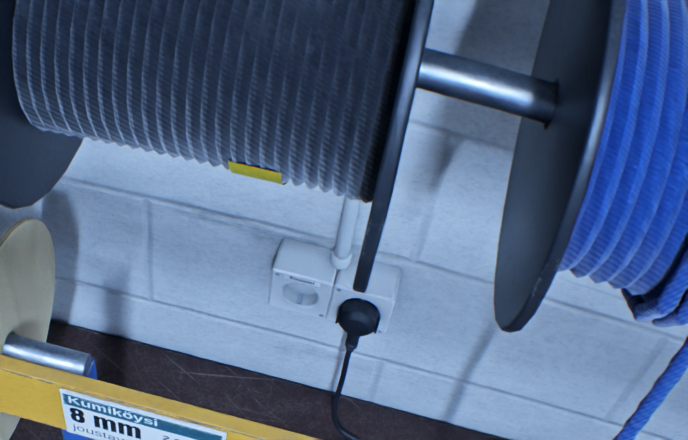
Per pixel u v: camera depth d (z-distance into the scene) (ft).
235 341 4.337
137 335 4.537
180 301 4.209
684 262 1.536
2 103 1.770
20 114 1.873
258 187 3.468
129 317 4.431
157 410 2.003
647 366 3.567
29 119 1.893
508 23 2.541
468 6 2.542
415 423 4.332
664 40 1.450
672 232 1.552
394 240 3.475
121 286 4.246
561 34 1.777
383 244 3.512
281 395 4.410
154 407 2.005
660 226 1.540
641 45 1.451
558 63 1.758
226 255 3.851
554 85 1.737
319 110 1.638
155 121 1.783
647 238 1.580
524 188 1.913
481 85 1.752
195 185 3.561
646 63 1.463
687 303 1.618
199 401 4.402
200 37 1.624
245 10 1.599
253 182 3.454
